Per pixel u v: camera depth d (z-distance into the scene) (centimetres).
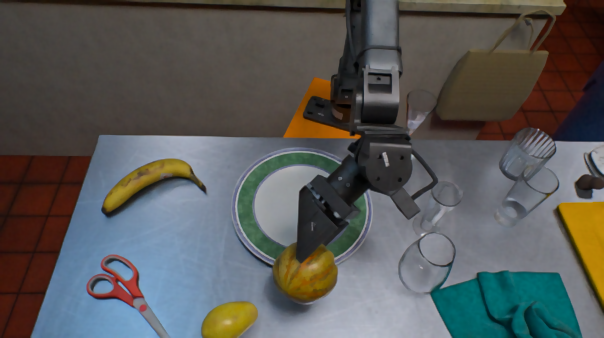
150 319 68.4
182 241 77.5
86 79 159.3
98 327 68.0
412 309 72.5
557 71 250.9
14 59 151.1
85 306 69.9
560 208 84.9
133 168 86.4
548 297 74.8
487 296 73.2
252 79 161.3
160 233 78.2
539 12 138.8
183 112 174.9
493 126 221.8
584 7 292.1
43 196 183.0
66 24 140.1
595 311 74.1
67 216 178.2
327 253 62.8
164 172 82.8
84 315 69.0
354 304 72.4
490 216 84.2
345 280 74.8
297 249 60.5
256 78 161.0
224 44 148.0
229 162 88.5
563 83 244.6
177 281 73.1
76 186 186.8
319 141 93.2
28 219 176.3
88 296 70.8
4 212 177.6
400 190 60.4
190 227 79.3
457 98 162.0
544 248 80.7
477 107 166.5
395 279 75.4
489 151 94.2
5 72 155.7
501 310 72.3
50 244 170.3
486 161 92.5
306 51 151.3
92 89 163.4
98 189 83.0
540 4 136.9
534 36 148.9
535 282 76.3
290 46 149.4
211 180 85.7
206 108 173.4
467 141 95.6
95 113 174.1
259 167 86.0
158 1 131.9
